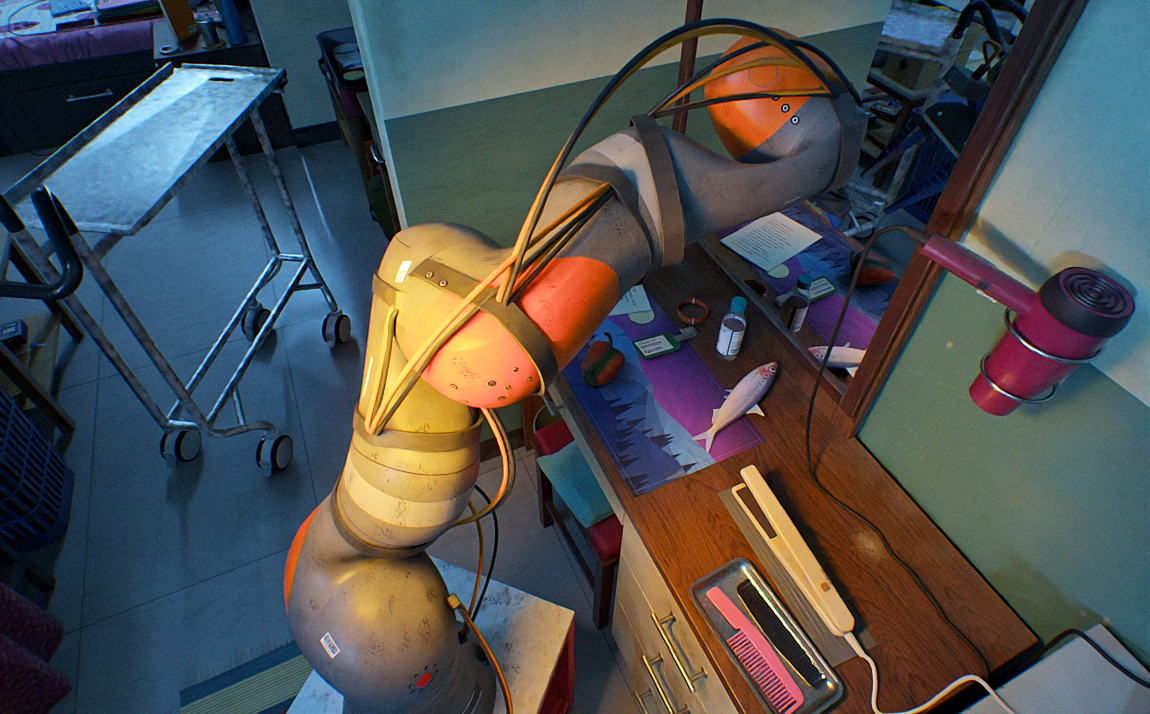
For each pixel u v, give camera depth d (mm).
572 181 599
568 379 1274
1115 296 675
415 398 633
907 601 980
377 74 1102
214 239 2756
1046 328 692
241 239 2758
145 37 3134
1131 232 689
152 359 1541
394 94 1137
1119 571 815
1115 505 794
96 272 1348
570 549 1661
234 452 2017
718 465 1142
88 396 2164
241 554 1788
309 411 2130
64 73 3075
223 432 1801
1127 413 749
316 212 2898
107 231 1320
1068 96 705
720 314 1408
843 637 940
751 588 989
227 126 1582
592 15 1198
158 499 1902
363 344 2341
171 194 1403
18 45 2965
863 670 912
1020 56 693
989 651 931
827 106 630
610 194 568
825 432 1194
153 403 1697
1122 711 772
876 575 1007
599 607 1549
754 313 1310
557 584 1738
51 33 3024
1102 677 798
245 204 2935
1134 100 651
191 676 1573
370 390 639
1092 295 672
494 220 1413
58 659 1597
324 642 701
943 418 1002
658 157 593
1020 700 779
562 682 1352
